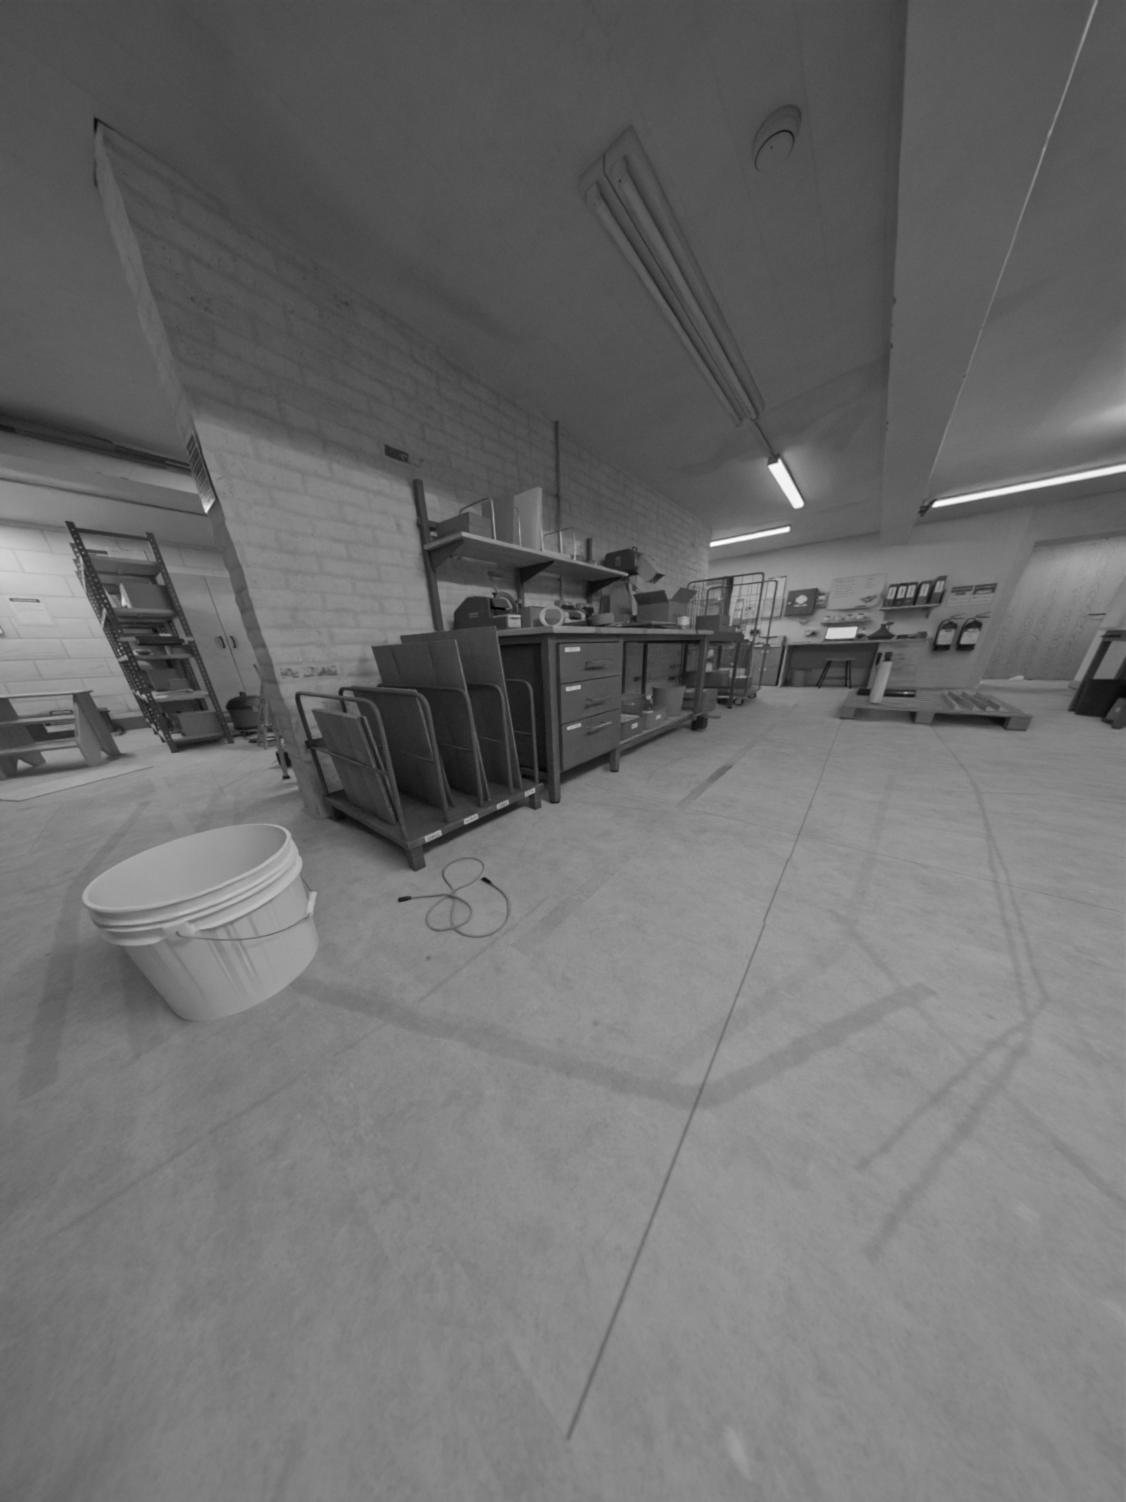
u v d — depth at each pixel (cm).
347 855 128.0
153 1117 56.2
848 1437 31.8
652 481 290.6
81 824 161.9
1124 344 168.4
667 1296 39.0
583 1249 42.3
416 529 163.0
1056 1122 51.5
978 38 68.1
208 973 66.9
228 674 410.5
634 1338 36.7
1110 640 275.6
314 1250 43.0
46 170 95.1
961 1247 41.4
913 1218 43.6
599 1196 46.3
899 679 445.9
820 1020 66.5
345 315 129.0
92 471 207.5
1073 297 143.4
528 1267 41.2
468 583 189.2
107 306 131.7
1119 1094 54.3
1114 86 87.8
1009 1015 66.1
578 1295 39.3
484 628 124.9
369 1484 30.7
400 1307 39.0
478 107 87.1
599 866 115.8
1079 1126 51.0
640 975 77.0
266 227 109.6
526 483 204.2
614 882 107.7
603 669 166.3
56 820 167.2
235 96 83.9
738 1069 59.4
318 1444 32.4
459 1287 40.0
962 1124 51.7
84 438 194.6
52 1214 46.6
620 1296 39.1
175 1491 30.7
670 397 192.3
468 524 150.1
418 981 77.7
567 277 127.9
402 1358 36.2
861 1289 39.0
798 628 537.4
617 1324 37.5
